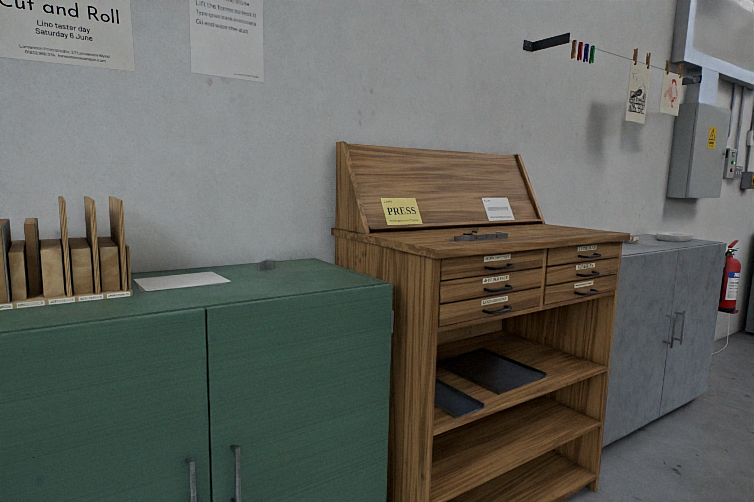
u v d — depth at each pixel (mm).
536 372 1710
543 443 1655
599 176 2524
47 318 886
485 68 1954
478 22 1899
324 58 1546
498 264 1352
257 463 1097
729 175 3246
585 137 2407
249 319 1039
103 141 1229
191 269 1371
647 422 2285
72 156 1195
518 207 1959
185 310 971
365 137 1673
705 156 2921
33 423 838
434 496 1364
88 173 1219
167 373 956
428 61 1785
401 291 1345
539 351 1927
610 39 2416
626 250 2135
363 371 1236
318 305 1133
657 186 2888
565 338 1925
